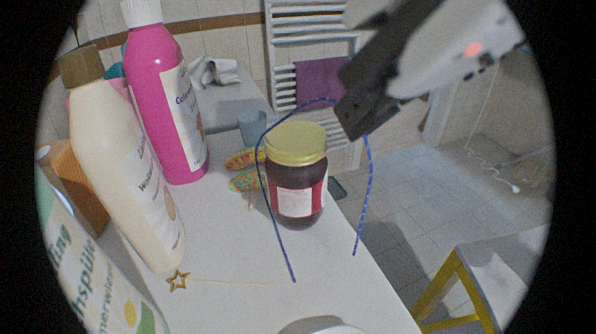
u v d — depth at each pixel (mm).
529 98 1640
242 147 482
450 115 1860
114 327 125
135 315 155
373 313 227
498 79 1851
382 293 243
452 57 70
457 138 2085
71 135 165
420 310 584
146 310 177
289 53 1140
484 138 2103
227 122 576
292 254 285
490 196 1495
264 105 653
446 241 1244
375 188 1610
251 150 446
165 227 244
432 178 1672
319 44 1167
